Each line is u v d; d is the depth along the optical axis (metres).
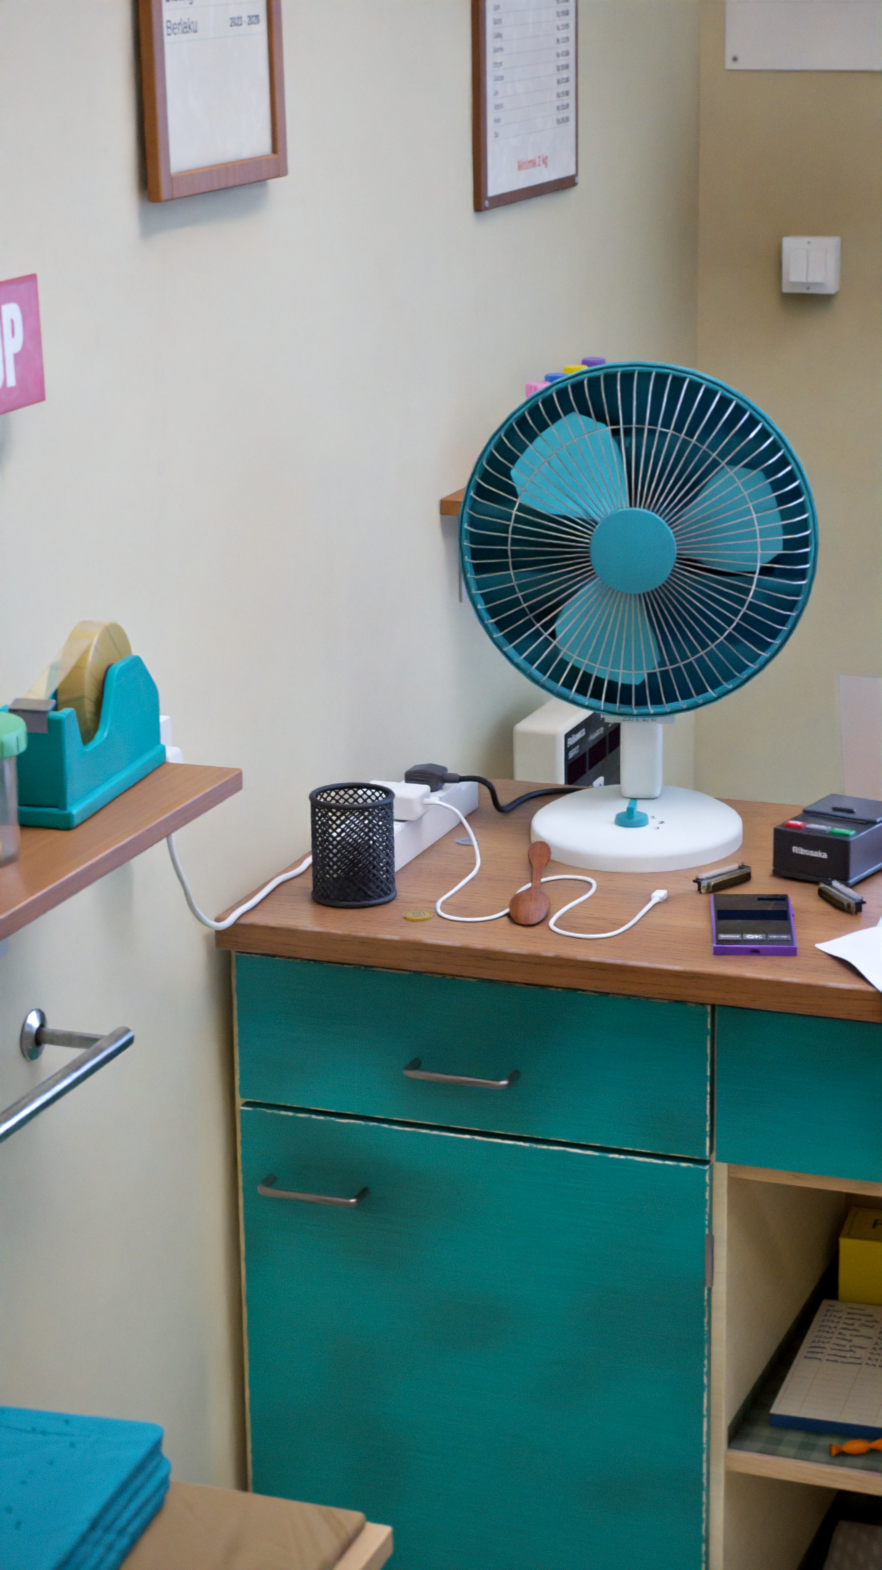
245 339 2.916
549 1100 2.873
